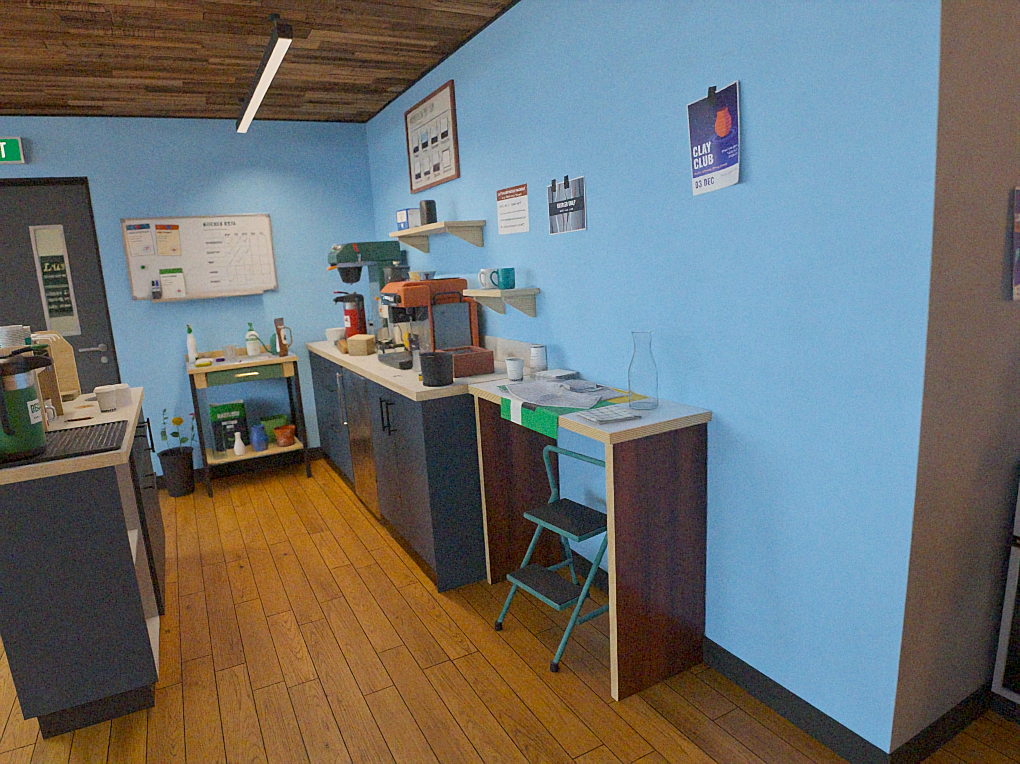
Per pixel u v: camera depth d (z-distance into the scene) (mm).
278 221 4524
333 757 1855
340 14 2670
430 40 3074
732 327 1884
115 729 2008
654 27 1976
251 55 3089
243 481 4473
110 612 1993
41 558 1880
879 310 1473
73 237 4077
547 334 2834
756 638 1970
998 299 1518
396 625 2549
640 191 2154
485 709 2030
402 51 3214
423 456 2685
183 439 4145
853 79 1440
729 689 2043
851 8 1415
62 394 2880
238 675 2271
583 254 2503
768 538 1874
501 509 2795
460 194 3425
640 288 2229
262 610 2718
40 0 2277
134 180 4064
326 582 2940
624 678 2022
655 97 2022
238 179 4359
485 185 3153
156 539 2744
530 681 2155
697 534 2080
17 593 1862
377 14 2700
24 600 1873
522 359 2705
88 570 1947
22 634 1882
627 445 1881
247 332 4536
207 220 4292
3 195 3863
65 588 1923
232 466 4608
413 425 2745
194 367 4053
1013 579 1695
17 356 1875
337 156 4649
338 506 3891
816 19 1496
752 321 1814
